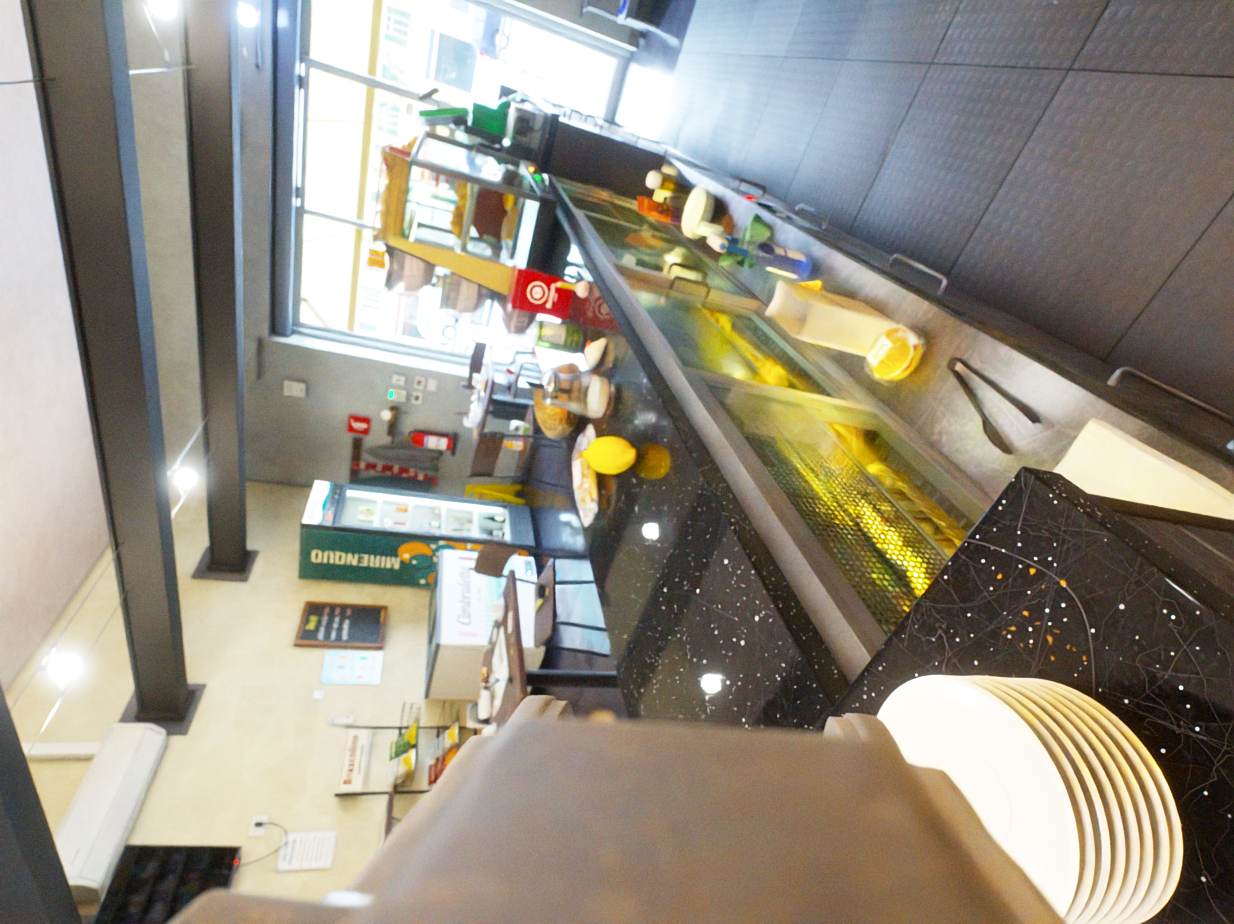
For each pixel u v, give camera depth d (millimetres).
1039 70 1431
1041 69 1427
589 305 1399
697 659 717
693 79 3499
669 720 762
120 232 2407
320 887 3508
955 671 399
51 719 3811
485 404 4532
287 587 5171
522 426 4290
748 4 2951
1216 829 269
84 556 4615
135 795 3488
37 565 4008
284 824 3716
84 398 4293
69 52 2080
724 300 1566
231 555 5045
